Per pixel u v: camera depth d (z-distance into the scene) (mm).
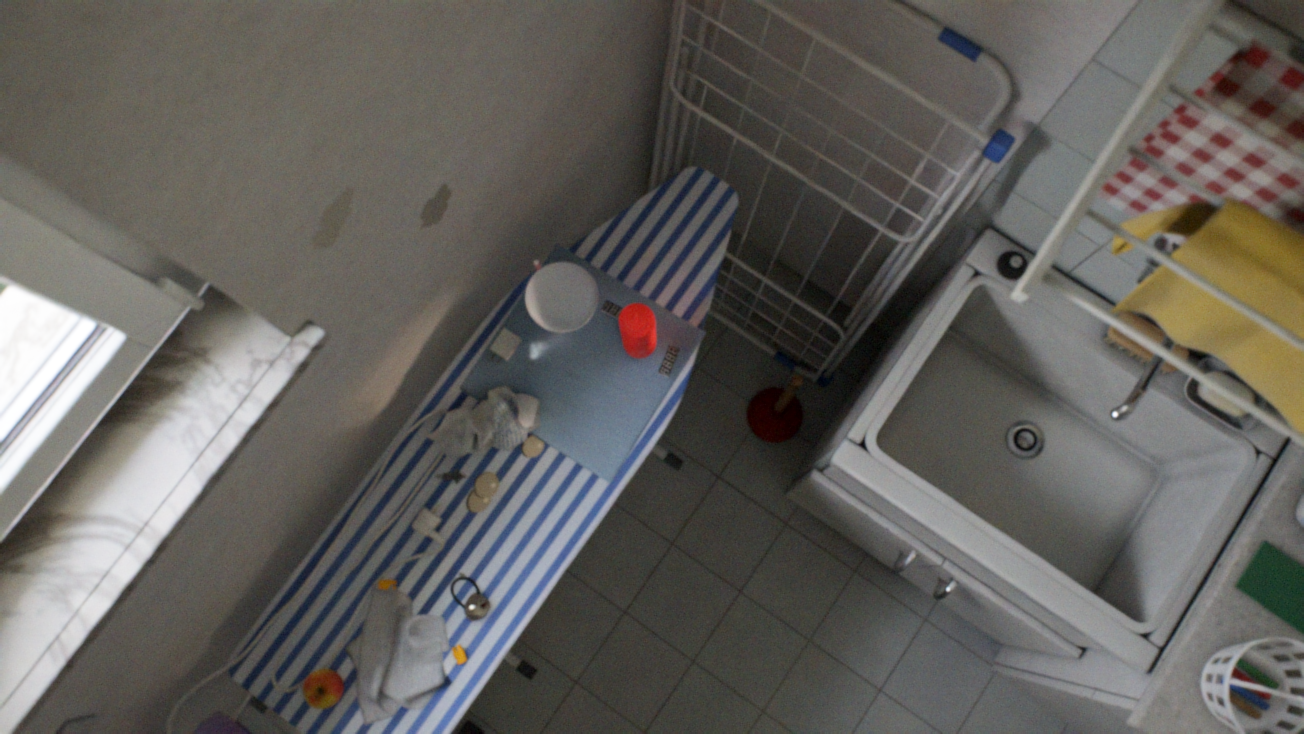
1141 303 1183
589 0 1498
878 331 2670
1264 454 1742
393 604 1675
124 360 1235
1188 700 1626
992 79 1474
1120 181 1299
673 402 1750
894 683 2501
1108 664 1846
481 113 1409
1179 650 1644
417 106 1241
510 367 1765
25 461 1187
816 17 1613
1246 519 1716
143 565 1268
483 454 1737
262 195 1067
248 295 1163
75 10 726
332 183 1176
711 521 2582
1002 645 2424
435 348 1827
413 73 1186
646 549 2571
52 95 754
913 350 1782
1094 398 1930
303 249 1209
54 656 1245
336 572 1703
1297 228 1171
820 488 2083
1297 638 1642
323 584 1700
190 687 1776
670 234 1808
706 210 1815
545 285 1766
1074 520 1988
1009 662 2310
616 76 1797
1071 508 1993
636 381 1757
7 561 1267
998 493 2000
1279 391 1161
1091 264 1735
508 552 1705
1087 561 1973
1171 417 1809
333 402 1568
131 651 1470
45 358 1208
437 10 1149
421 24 1137
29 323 1330
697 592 2549
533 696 2507
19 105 734
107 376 1225
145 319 1223
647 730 2489
